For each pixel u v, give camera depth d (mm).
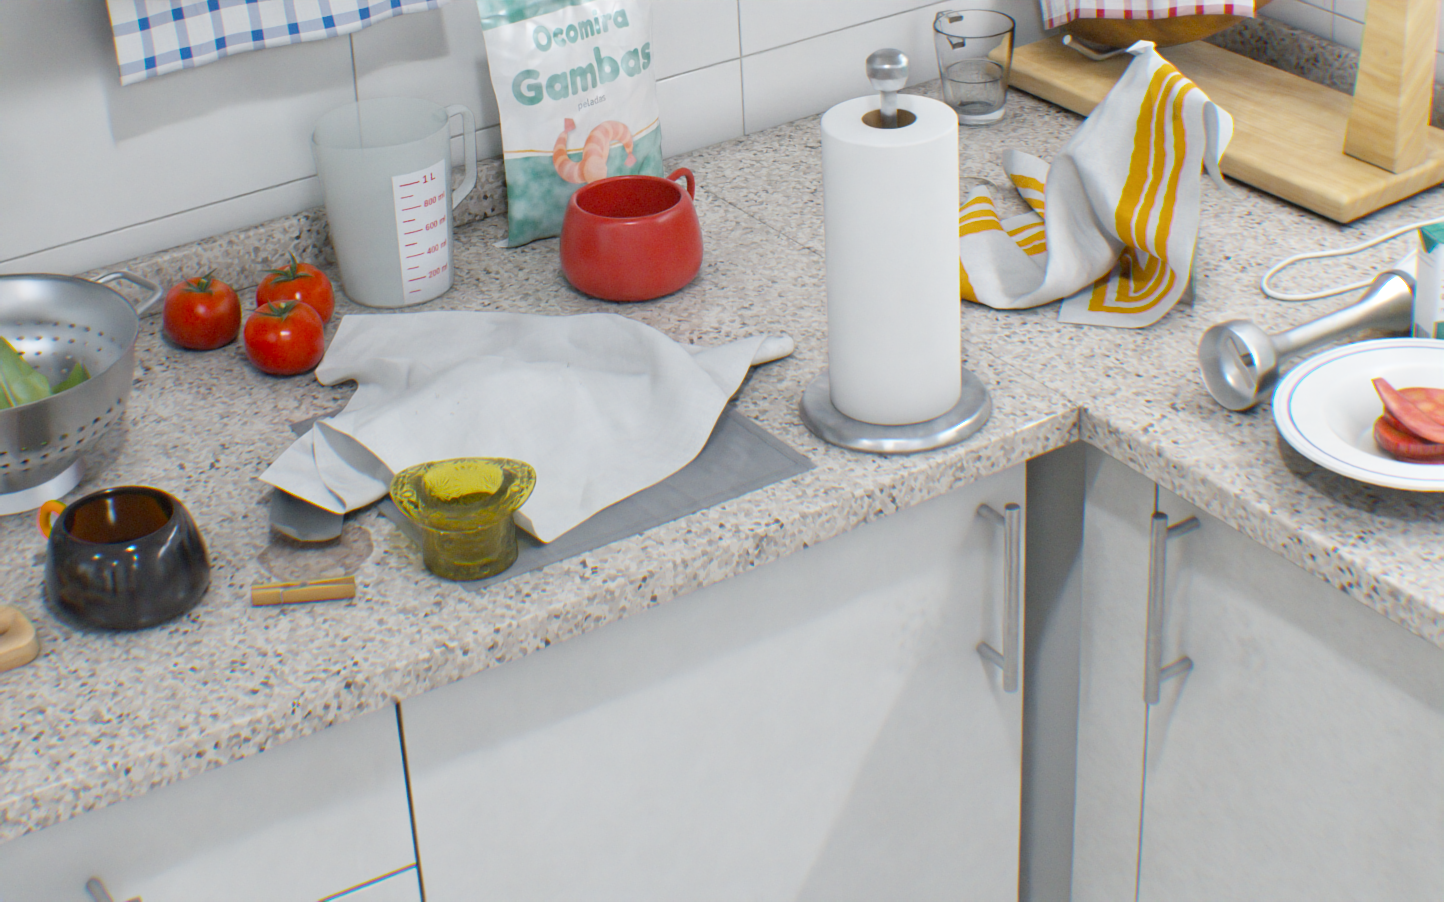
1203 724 1933
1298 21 2498
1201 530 1883
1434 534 1700
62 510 1741
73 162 2104
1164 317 2042
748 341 2004
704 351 1990
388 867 1743
